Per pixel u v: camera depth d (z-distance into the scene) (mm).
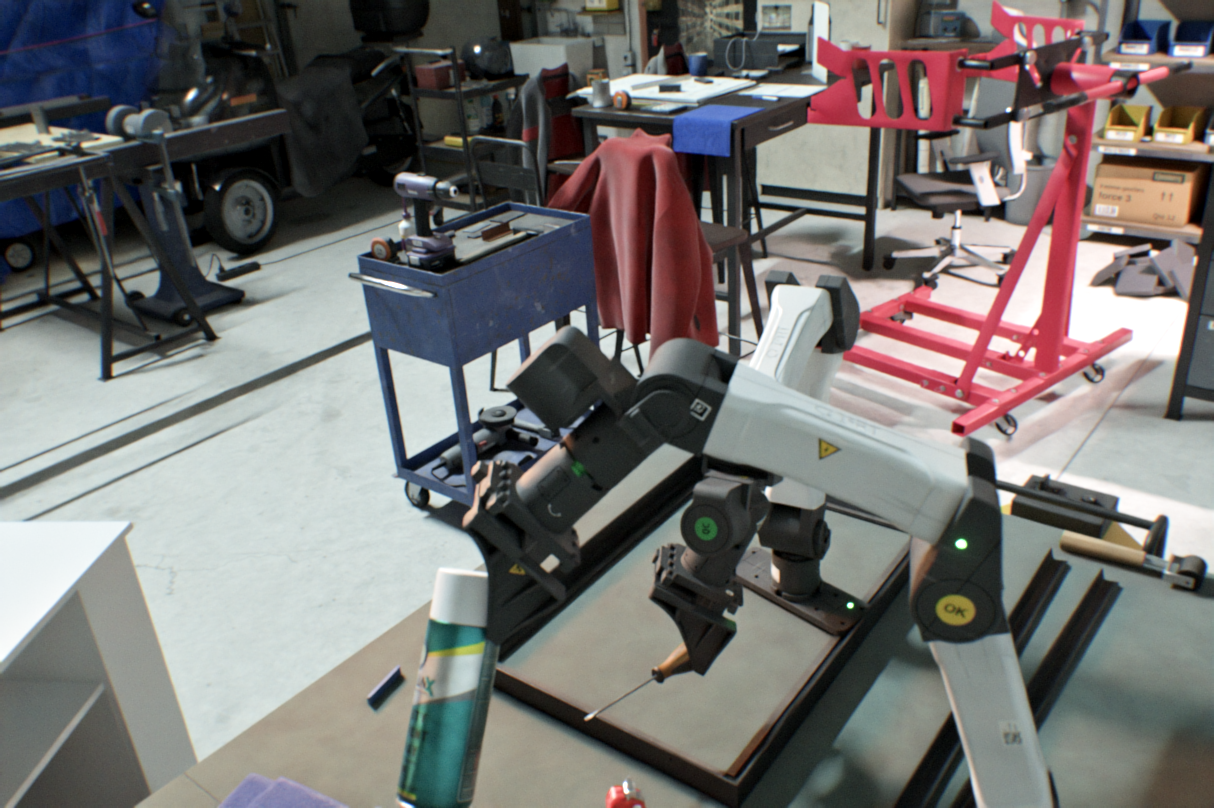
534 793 1098
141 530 3262
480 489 805
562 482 792
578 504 798
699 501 1014
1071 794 1051
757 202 5101
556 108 4638
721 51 4746
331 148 6301
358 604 2833
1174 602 1310
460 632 822
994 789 831
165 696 1998
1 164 3641
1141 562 1360
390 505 3293
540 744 1160
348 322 4807
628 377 798
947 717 1131
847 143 5796
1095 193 5025
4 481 3617
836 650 1262
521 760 1141
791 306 1161
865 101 5638
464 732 816
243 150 5703
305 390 4143
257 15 8729
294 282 5384
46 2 5788
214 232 5641
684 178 5245
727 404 732
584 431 793
